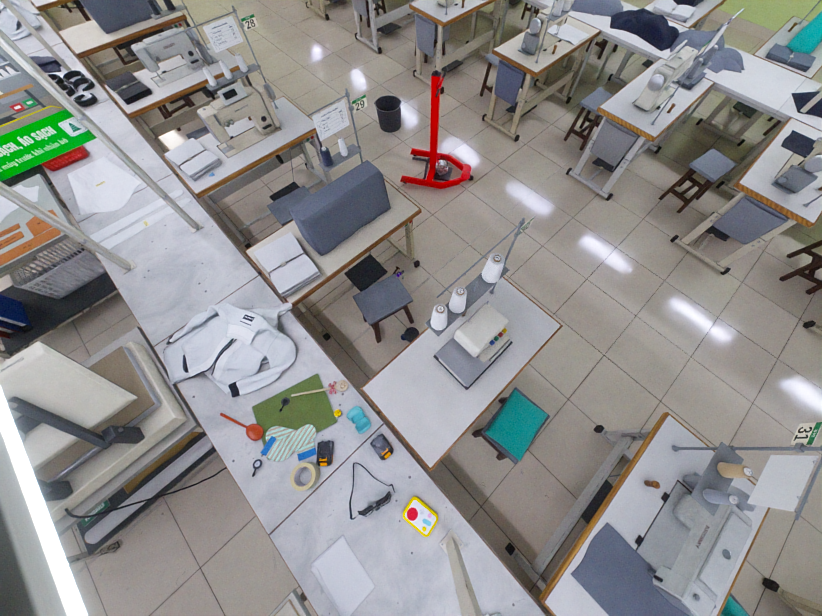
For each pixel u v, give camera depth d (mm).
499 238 3041
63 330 2605
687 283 2844
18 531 324
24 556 313
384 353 2544
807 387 2455
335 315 2683
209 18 4731
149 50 2635
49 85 1283
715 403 2398
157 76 2867
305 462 1474
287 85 4045
